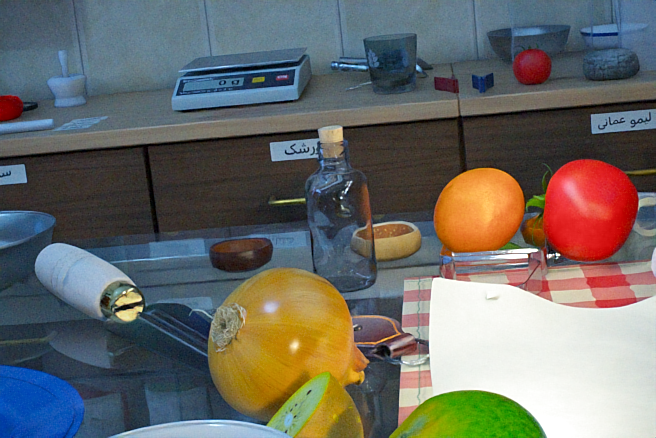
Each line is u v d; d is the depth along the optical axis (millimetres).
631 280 740
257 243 866
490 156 1970
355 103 1994
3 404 601
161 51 2415
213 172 2009
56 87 2291
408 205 1998
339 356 562
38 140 2003
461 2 2351
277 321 553
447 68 2292
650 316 670
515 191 803
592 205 749
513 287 675
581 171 761
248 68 2178
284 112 1978
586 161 771
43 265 806
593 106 1943
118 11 2403
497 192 795
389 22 2370
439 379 617
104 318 758
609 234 755
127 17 2404
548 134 1955
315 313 558
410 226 851
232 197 2017
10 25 2425
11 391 612
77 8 2407
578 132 1951
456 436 406
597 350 633
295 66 2136
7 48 2436
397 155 1981
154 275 861
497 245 805
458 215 798
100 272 764
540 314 673
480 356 641
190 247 926
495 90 1977
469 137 1966
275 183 2006
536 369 617
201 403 2104
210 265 938
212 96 2072
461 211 797
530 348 646
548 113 1948
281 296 560
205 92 2082
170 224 2035
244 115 1991
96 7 2404
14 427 577
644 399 568
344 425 499
